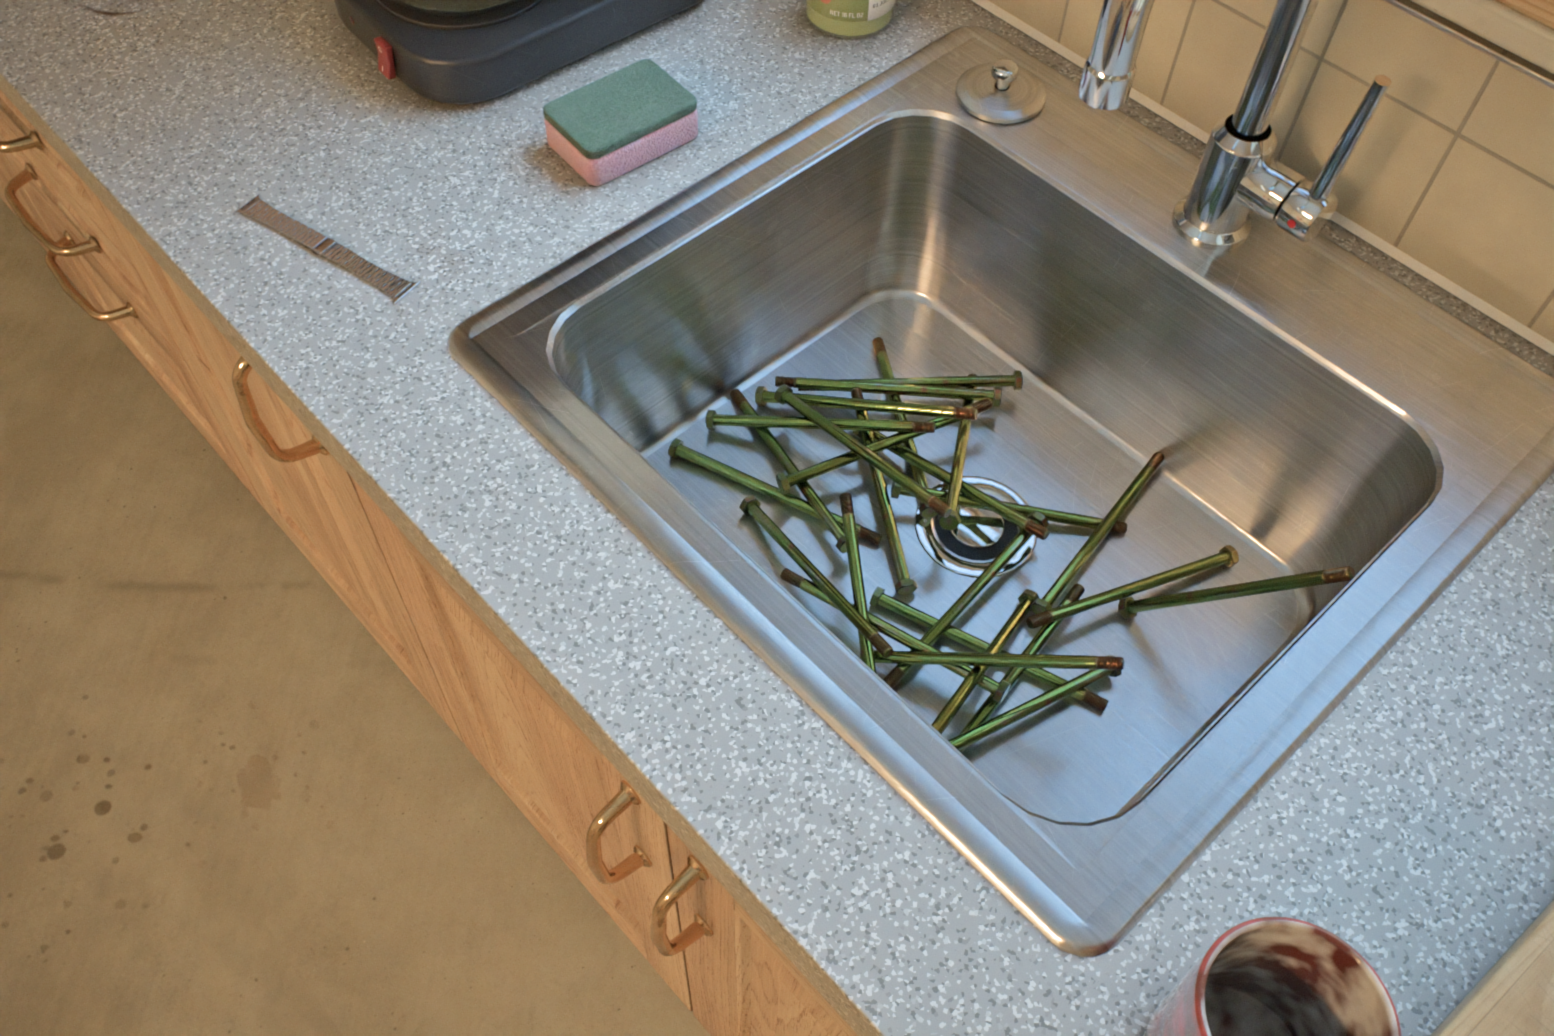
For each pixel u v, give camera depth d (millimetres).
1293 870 641
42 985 1472
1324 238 891
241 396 966
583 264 864
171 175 910
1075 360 999
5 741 1639
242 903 1529
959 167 984
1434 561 742
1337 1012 549
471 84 935
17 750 1633
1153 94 965
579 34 964
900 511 966
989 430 1011
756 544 947
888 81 979
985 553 946
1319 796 663
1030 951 616
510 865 1561
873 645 856
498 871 1557
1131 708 877
